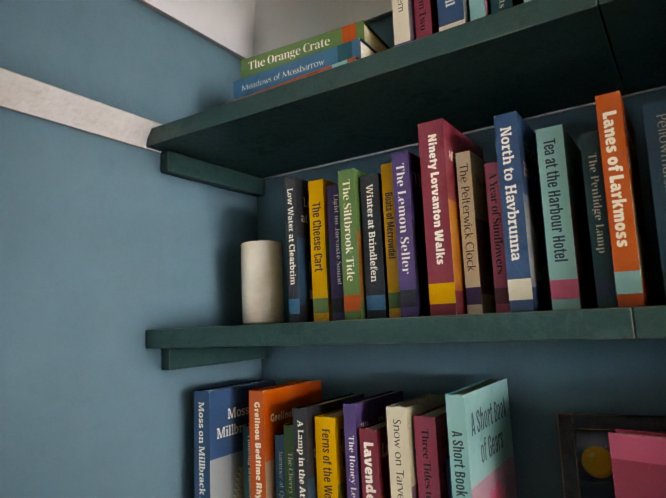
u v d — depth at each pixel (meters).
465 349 0.842
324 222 0.779
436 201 0.667
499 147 0.633
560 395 0.766
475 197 0.678
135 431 0.804
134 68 0.874
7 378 0.665
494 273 0.650
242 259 0.887
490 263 0.701
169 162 0.886
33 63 0.735
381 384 0.913
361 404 0.736
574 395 0.756
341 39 0.767
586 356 0.752
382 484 0.700
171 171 0.889
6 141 0.694
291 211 0.798
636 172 0.647
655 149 0.560
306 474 0.739
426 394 0.802
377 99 0.723
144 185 0.865
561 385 0.766
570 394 0.759
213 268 0.971
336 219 0.772
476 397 0.661
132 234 0.836
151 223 0.868
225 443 0.844
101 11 0.834
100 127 0.801
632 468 0.549
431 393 0.865
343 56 0.751
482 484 0.645
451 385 0.849
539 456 0.774
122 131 0.832
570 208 0.601
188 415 0.890
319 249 0.779
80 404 0.738
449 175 0.672
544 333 0.528
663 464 0.531
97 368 0.764
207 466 0.816
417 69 0.642
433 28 0.711
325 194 0.789
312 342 0.670
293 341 0.685
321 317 0.768
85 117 0.780
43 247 0.719
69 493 0.714
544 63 0.643
